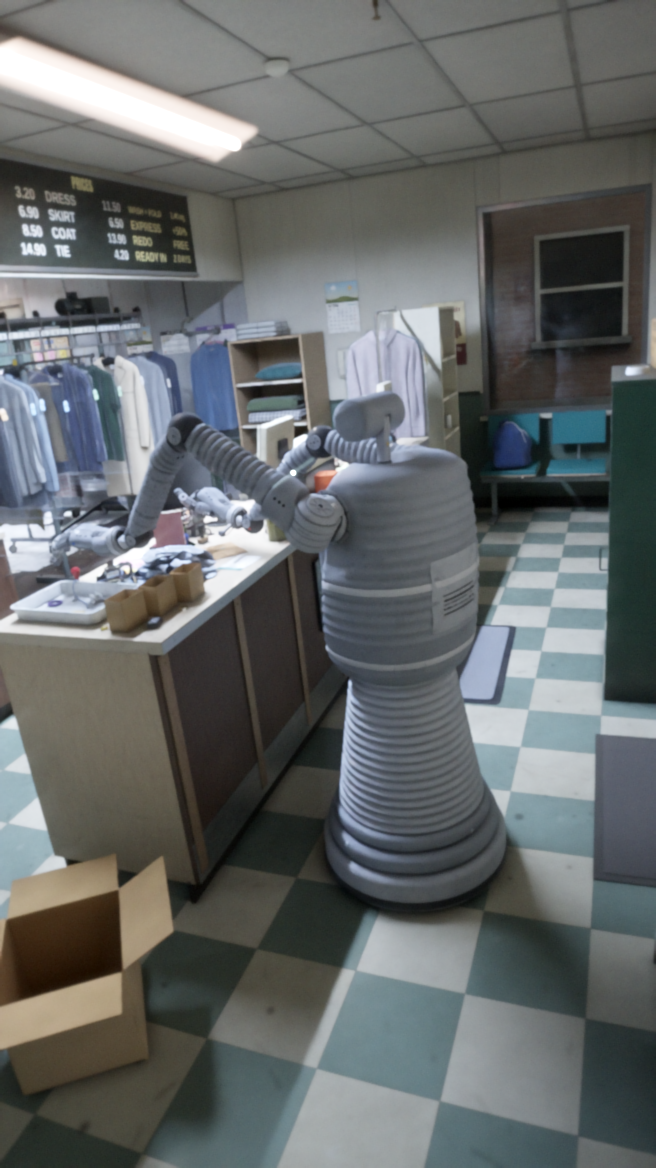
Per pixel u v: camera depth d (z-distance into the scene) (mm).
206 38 2818
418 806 2169
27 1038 1552
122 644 2060
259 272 6547
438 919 2184
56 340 7476
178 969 2099
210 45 2891
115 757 2228
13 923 1945
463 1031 1827
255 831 2657
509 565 5085
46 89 2889
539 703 3307
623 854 2350
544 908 2181
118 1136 1653
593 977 1936
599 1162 1502
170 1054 1843
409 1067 1751
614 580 3073
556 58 3451
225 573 2526
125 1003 1762
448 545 1940
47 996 1683
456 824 2216
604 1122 1578
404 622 1949
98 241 4718
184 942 2193
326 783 2894
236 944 2168
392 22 2856
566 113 4523
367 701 2162
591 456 6144
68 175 4431
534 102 4200
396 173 5886
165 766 2169
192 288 6811
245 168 5232
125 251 4984
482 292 6017
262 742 2691
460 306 6074
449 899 2193
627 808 2560
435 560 1925
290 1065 1786
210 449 1940
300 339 6085
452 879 2181
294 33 2850
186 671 2192
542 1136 1566
